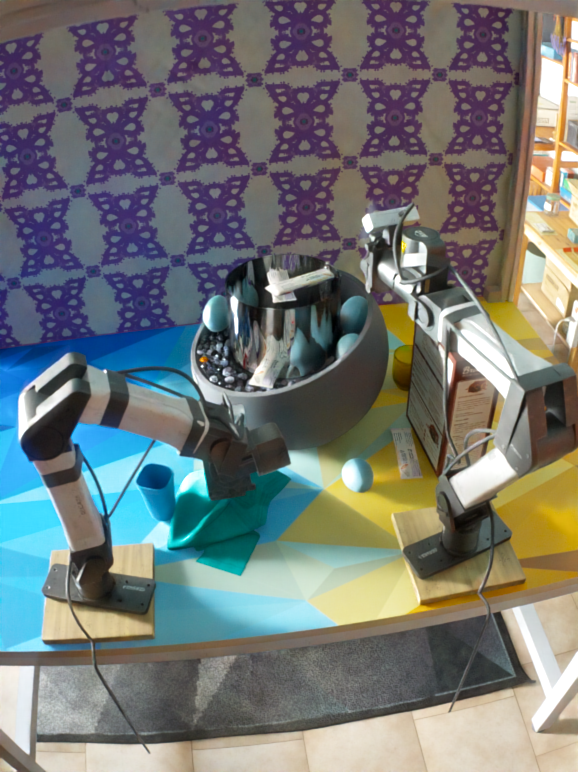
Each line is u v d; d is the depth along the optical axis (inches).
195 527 45.85
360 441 52.88
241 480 37.67
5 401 58.79
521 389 29.09
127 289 64.29
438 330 36.02
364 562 43.30
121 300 64.95
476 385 44.02
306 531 45.70
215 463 35.84
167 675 73.37
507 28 51.88
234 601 41.17
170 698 70.81
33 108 51.36
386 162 59.61
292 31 50.74
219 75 52.47
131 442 53.74
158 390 59.22
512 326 65.60
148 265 63.02
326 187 60.52
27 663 39.50
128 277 63.49
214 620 40.02
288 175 59.29
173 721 68.31
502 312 67.81
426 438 50.52
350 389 45.77
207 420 34.92
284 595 41.44
